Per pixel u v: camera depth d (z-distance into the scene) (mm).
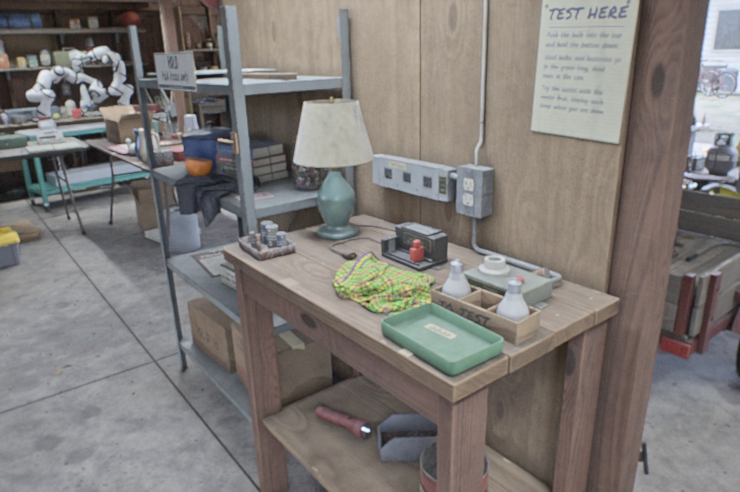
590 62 1116
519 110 1281
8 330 3044
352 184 1842
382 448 1516
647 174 1094
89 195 6069
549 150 1241
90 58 5803
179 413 2291
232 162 2013
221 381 2221
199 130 2189
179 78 1809
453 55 1401
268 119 2242
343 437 1635
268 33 2093
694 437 2053
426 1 1432
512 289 1013
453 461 977
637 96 1075
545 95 1215
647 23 1030
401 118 1608
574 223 1232
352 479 1472
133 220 5068
